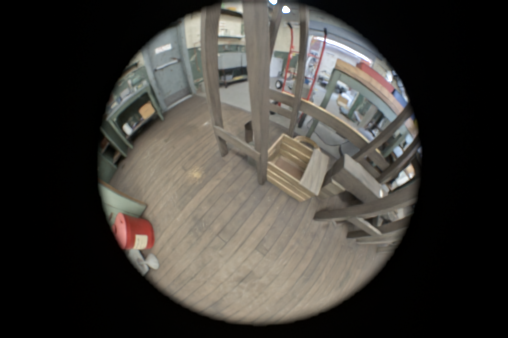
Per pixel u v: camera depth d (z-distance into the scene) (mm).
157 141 958
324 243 498
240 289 304
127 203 293
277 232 567
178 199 620
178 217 542
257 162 533
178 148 905
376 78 235
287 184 623
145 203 518
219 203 653
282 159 873
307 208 663
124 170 623
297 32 1556
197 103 1538
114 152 576
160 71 882
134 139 988
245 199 687
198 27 598
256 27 95
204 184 720
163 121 1238
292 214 639
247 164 850
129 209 309
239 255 464
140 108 863
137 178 626
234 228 567
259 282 350
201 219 570
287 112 730
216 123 545
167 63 864
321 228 569
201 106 1448
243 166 837
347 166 413
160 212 522
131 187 545
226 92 1826
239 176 784
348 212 350
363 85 357
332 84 544
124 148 728
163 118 1234
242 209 645
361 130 641
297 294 264
